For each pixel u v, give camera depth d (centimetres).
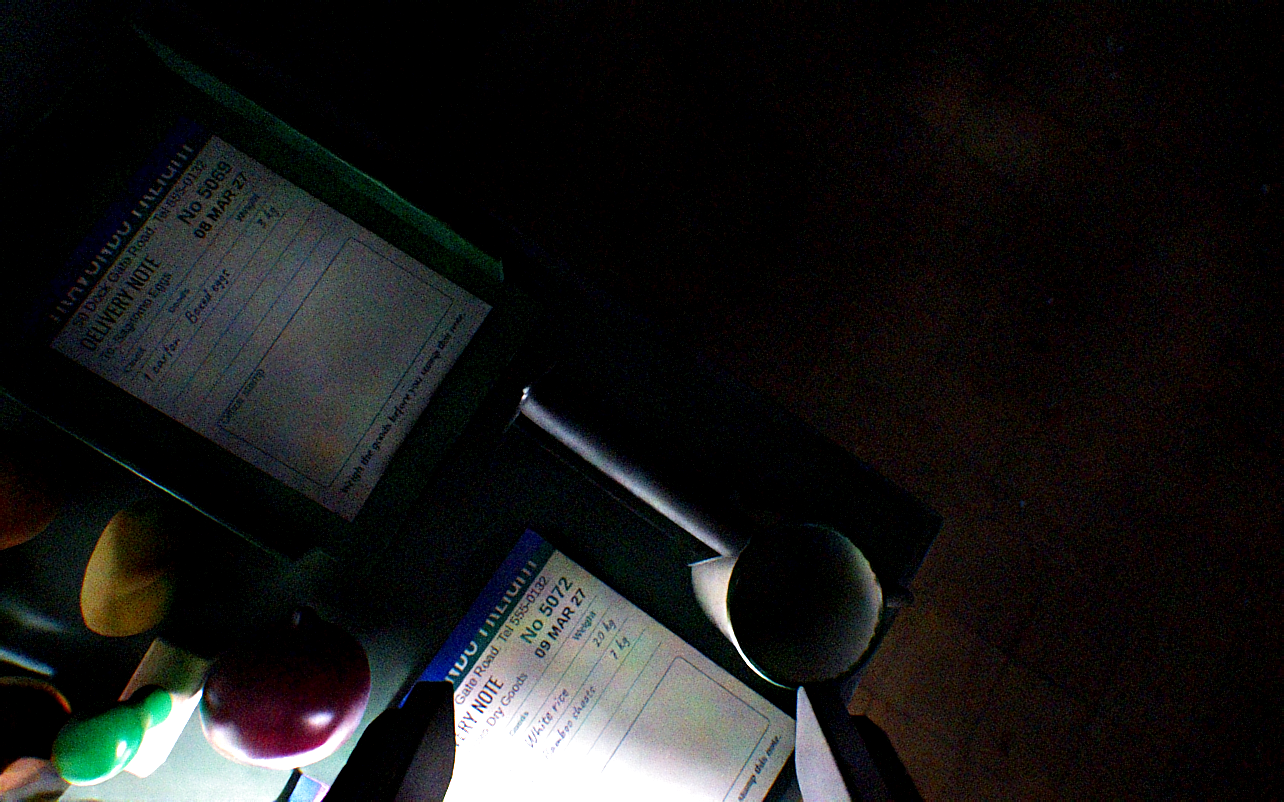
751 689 39.0
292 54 52.6
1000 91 132.7
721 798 38.1
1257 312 136.1
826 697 12.6
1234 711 125.7
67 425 31.0
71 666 34.3
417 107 83.4
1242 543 129.8
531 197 116.4
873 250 125.0
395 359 37.6
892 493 42.0
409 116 82.9
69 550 34.8
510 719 36.9
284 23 49.7
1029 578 122.5
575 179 118.0
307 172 38.3
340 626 36.3
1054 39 135.9
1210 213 137.0
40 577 34.5
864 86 128.4
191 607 35.4
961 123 130.6
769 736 38.9
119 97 35.4
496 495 38.3
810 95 126.5
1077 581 123.8
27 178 33.3
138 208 36.5
